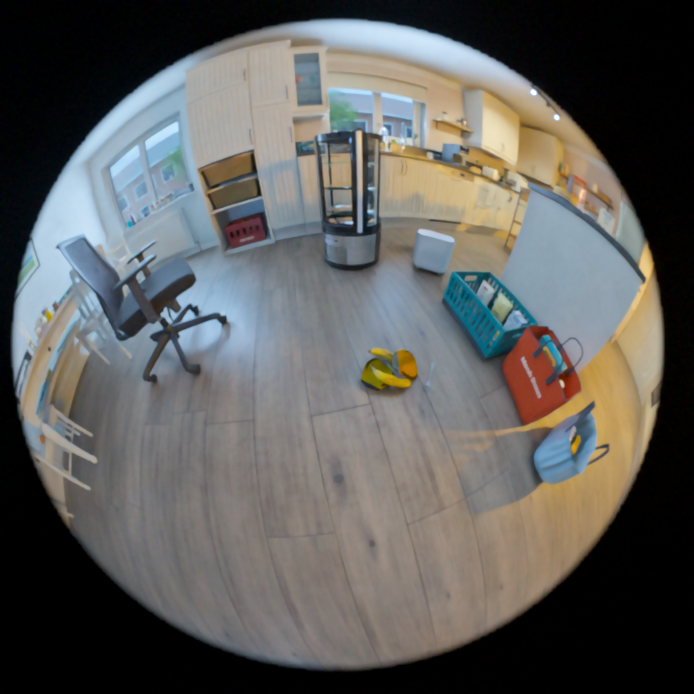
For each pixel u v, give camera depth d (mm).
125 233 1335
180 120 648
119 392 790
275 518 495
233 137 889
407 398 772
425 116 1155
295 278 1367
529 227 629
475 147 1414
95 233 908
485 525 386
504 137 927
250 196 1452
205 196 1266
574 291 466
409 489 546
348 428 711
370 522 484
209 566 304
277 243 1854
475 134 1116
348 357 917
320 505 532
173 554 283
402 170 1436
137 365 935
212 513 474
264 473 603
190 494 508
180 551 310
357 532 463
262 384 844
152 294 625
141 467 528
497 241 2061
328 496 553
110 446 541
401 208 1789
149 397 786
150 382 850
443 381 806
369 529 467
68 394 611
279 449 664
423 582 285
